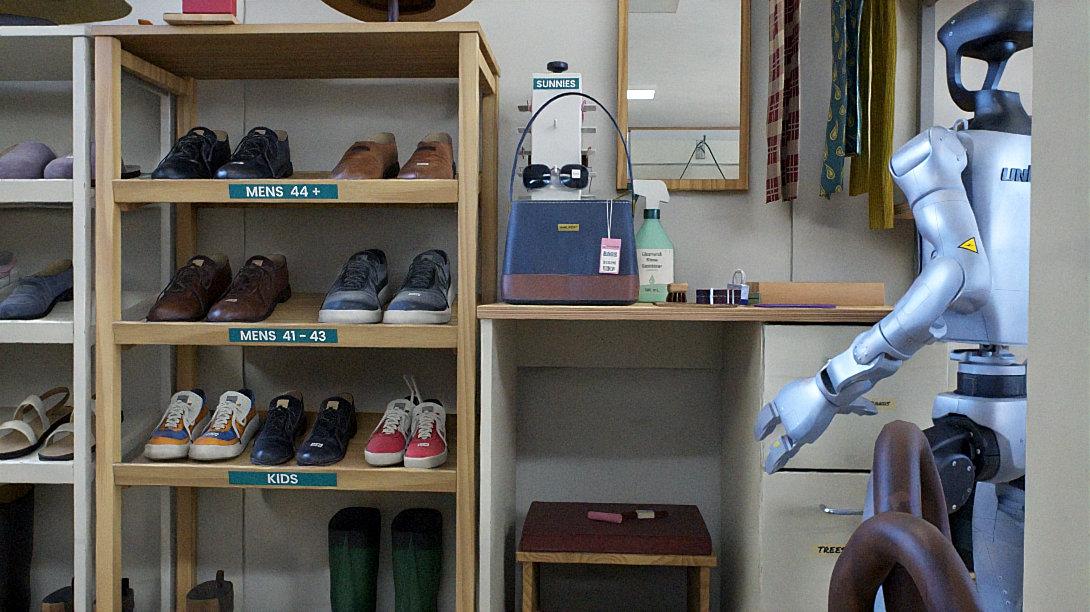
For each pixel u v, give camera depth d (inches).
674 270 77.48
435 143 69.82
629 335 76.41
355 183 64.17
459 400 64.06
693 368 76.15
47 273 76.25
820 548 57.95
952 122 75.82
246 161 68.50
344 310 65.24
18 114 80.85
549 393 78.34
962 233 43.98
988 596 54.42
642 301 73.70
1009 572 53.09
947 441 48.13
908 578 16.71
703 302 58.96
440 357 78.88
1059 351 8.59
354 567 72.75
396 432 68.68
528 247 61.34
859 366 47.43
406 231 78.86
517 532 78.74
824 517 57.92
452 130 78.45
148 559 80.86
